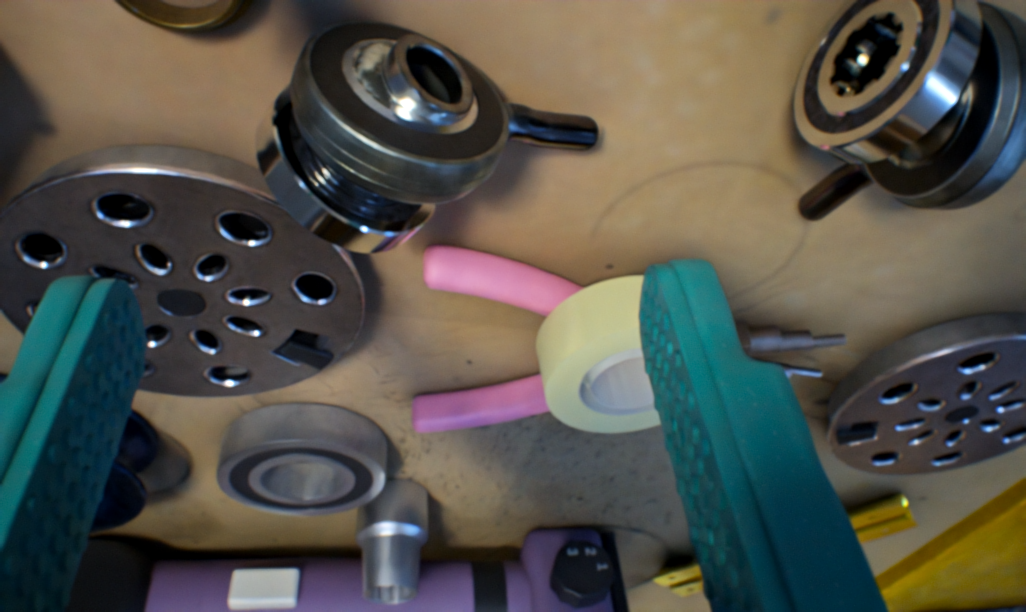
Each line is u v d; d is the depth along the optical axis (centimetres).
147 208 21.9
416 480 36.3
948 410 31.9
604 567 38.0
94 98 19.9
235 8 17.5
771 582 9.8
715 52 20.2
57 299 12.9
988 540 47.1
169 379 26.7
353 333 25.5
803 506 10.5
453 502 38.3
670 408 13.3
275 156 17.5
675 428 13.0
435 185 16.7
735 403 11.7
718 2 19.1
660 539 43.3
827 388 32.7
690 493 12.3
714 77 20.7
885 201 24.7
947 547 47.8
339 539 40.4
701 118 21.7
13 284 22.7
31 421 11.2
